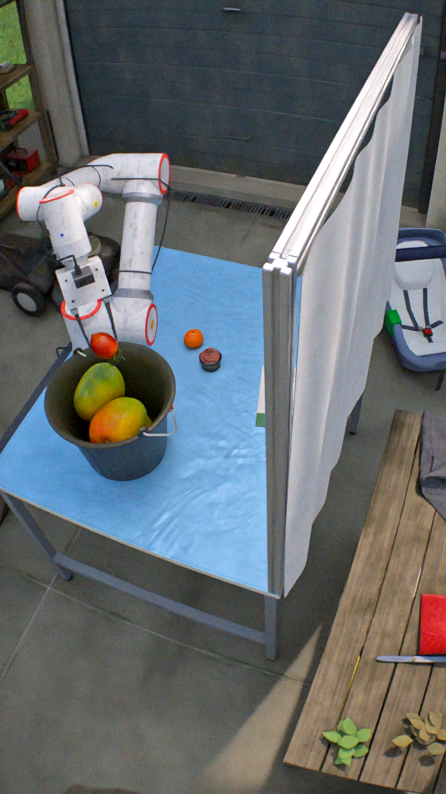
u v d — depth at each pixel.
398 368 2.713
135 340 1.662
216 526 1.434
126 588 1.827
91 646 1.880
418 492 1.444
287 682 1.790
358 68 3.048
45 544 1.832
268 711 1.719
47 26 3.293
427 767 0.974
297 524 1.122
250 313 1.931
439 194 3.235
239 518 1.448
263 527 1.429
